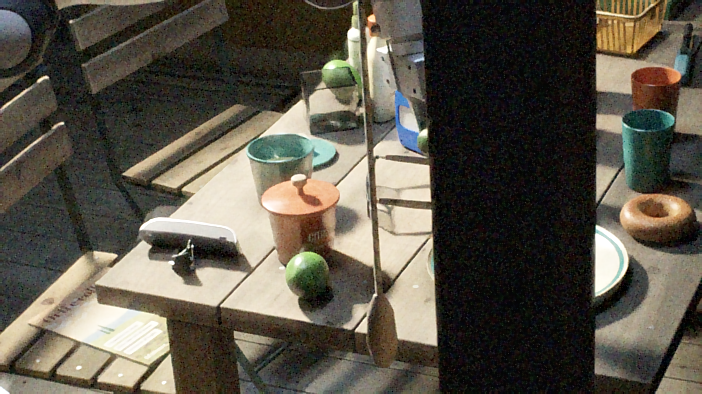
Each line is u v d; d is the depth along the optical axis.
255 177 2.309
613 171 2.369
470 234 1.077
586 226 1.110
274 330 2.072
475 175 1.056
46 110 2.767
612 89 2.639
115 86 4.793
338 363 3.356
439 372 1.138
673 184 2.319
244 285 2.135
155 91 4.737
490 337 1.107
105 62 3.095
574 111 1.046
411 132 2.456
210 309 2.098
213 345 2.248
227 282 2.145
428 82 1.040
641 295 2.047
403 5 1.946
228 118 3.368
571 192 1.064
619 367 1.902
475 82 1.026
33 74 2.765
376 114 2.568
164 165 3.182
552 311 1.077
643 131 2.249
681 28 2.867
